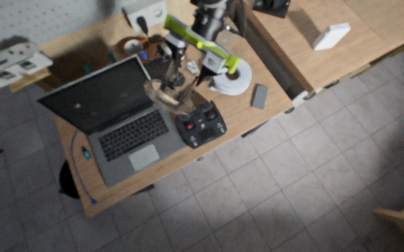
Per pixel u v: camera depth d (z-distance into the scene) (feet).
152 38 2.667
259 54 2.855
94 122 2.143
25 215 4.250
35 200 4.341
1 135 4.779
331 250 4.068
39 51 1.688
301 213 4.277
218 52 1.123
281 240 4.121
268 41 2.374
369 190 4.423
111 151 2.205
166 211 4.281
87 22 2.020
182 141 2.241
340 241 4.118
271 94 2.472
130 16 2.053
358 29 2.295
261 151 4.679
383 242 4.115
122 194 2.114
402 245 4.099
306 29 2.293
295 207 4.313
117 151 2.205
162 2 2.096
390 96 5.118
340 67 2.141
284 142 4.746
